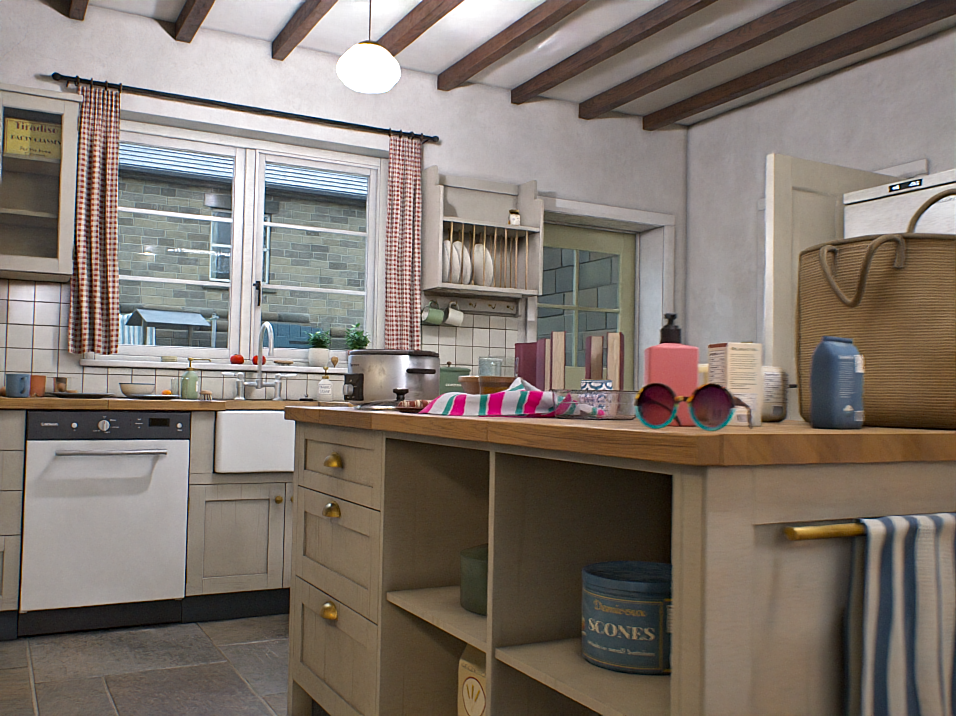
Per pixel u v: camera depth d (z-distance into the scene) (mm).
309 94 4618
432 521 2159
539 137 5255
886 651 1255
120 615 3631
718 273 5481
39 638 3477
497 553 1657
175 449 3678
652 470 1261
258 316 4647
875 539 1243
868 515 1303
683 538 1200
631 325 5844
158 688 2924
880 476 1317
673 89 5107
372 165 4946
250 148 4640
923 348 1557
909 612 1286
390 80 3446
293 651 2664
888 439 1309
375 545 2137
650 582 1508
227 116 4422
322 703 2422
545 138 5274
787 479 1231
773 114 5139
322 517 2478
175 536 3668
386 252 4714
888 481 1325
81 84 4119
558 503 1722
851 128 4665
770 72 4691
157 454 3592
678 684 1198
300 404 4336
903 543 1286
